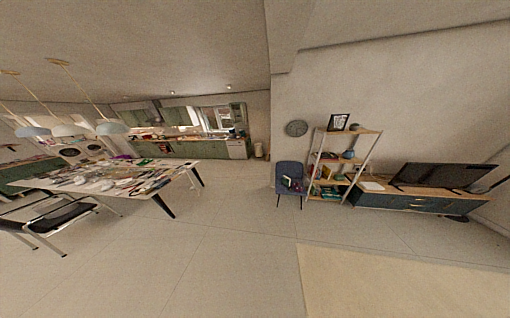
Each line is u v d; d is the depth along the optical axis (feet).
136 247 4.225
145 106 11.714
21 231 3.515
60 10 1.765
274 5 1.310
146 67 3.931
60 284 3.372
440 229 4.242
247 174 8.740
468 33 2.741
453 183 3.901
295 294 2.944
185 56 3.349
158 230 4.813
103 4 1.711
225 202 6.117
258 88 8.616
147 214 5.641
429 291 2.858
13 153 7.830
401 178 4.109
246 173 8.891
